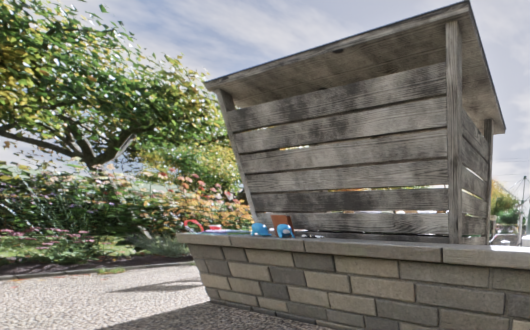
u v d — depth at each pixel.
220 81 1.175
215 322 1.175
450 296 0.868
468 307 0.857
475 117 1.267
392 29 0.841
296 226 1.341
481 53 0.895
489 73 1.006
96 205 2.693
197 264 1.410
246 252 1.206
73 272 2.124
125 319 1.180
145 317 1.212
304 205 1.269
